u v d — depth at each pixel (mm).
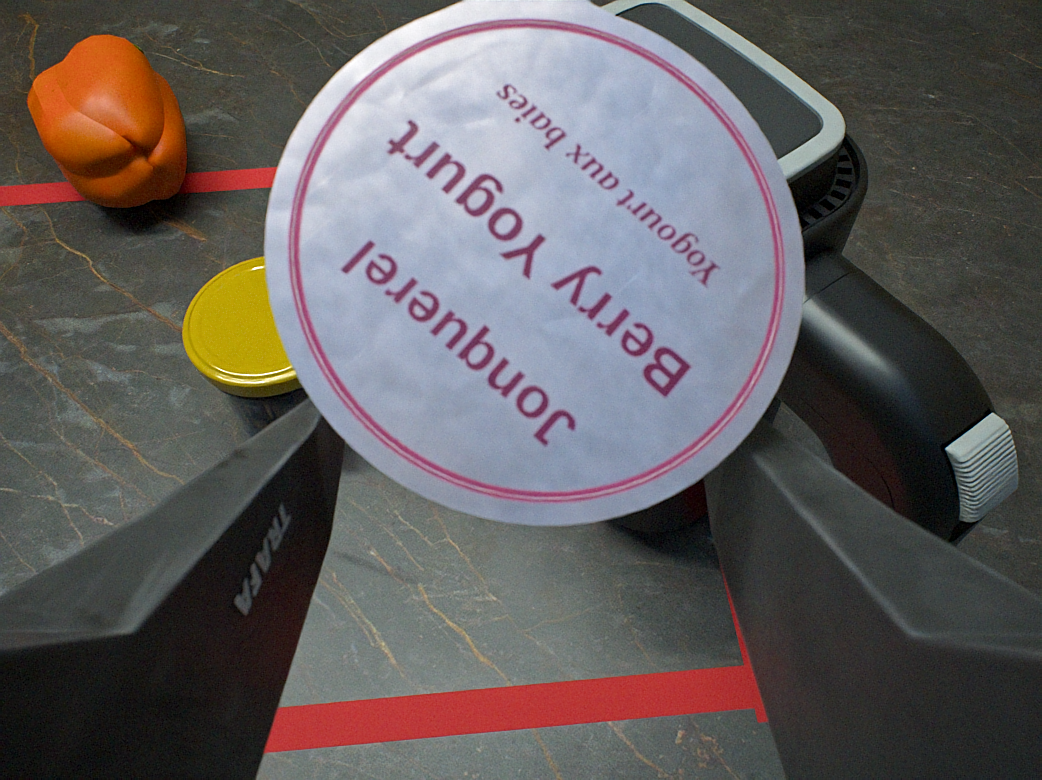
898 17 553
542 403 99
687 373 102
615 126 106
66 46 559
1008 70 521
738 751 316
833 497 94
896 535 87
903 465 214
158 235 466
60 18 576
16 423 402
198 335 348
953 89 513
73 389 412
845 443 229
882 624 77
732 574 114
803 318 223
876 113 504
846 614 84
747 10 561
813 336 221
